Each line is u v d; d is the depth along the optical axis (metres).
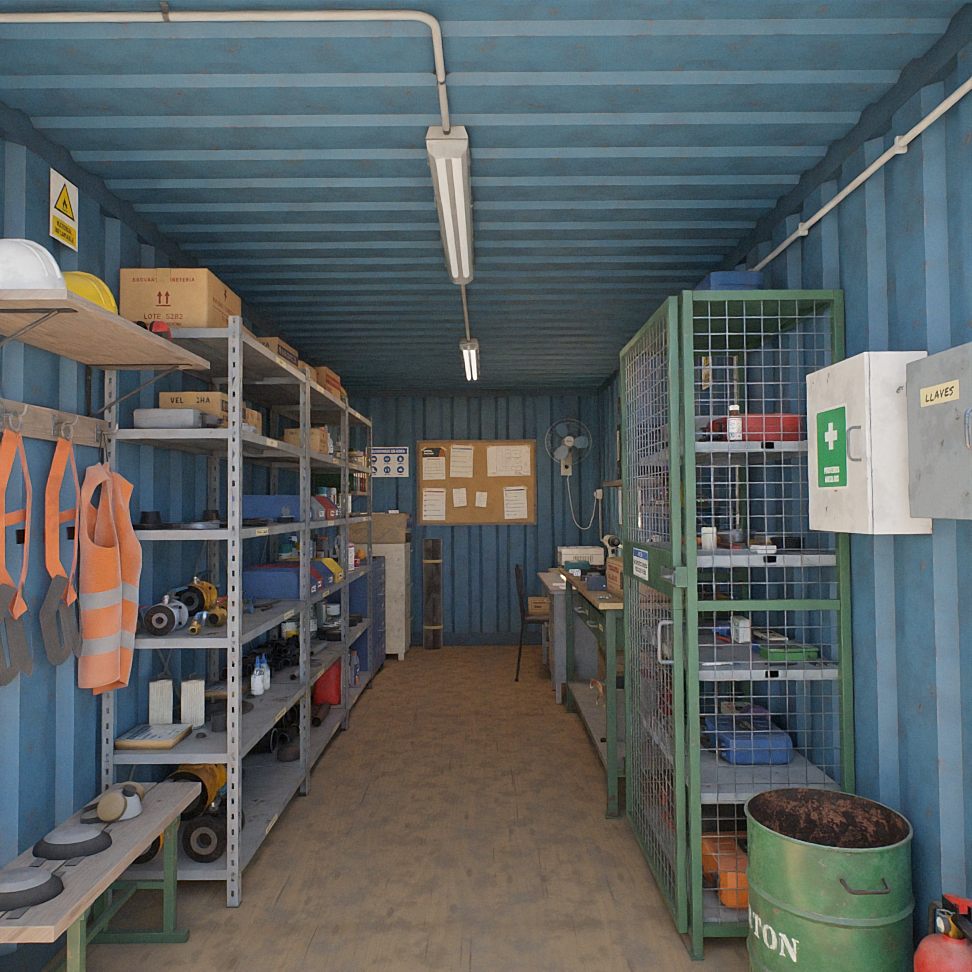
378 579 5.945
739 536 2.981
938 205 1.855
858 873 1.768
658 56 1.865
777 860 1.857
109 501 2.453
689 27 1.768
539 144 2.360
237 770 2.545
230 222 2.989
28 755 2.144
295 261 3.438
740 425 2.346
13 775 2.090
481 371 6.363
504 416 7.278
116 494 2.491
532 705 5.030
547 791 3.527
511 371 6.366
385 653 6.323
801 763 2.525
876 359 1.859
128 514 2.520
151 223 2.961
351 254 3.321
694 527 2.265
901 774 2.066
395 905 2.535
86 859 1.967
